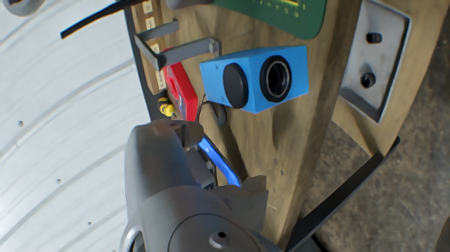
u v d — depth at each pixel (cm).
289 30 12.4
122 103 55.2
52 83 36.8
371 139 69.1
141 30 33.5
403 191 82.1
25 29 22.4
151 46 37.0
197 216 6.2
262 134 21.9
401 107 52.8
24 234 51.5
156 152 9.9
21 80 29.2
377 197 98.5
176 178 9.5
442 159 58.1
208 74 15.4
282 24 12.6
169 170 9.6
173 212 6.4
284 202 23.5
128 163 9.9
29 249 55.9
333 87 13.9
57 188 54.6
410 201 79.9
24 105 33.3
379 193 96.4
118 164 67.4
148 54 21.2
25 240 52.8
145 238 5.8
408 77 46.0
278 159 21.2
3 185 37.5
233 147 30.0
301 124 16.1
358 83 63.7
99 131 55.5
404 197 82.5
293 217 27.1
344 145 106.6
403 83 48.5
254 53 11.7
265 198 14.1
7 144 33.7
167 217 6.2
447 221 30.6
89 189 64.5
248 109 12.6
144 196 8.4
